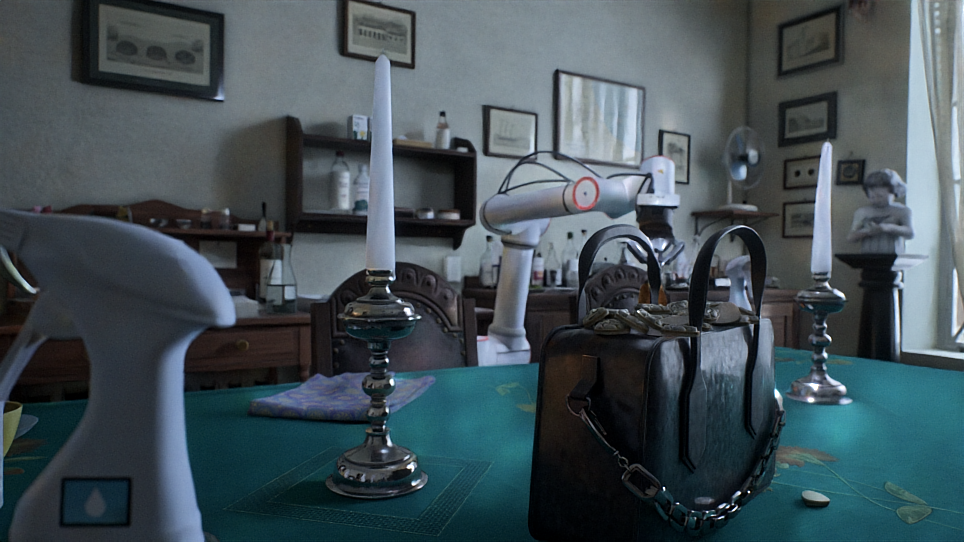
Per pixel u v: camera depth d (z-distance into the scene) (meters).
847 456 0.850
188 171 2.430
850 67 3.565
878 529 0.617
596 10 3.452
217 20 2.454
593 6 3.440
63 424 0.946
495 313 1.954
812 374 1.204
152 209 2.338
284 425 0.961
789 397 1.204
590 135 3.434
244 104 2.529
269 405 1.010
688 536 0.559
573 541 0.535
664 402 0.515
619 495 0.510
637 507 0.496
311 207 2.677
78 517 0.213
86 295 0.216
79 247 0.213
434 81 2.959
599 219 3.501
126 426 0.216
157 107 2.370
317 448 0.849
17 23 2.147
